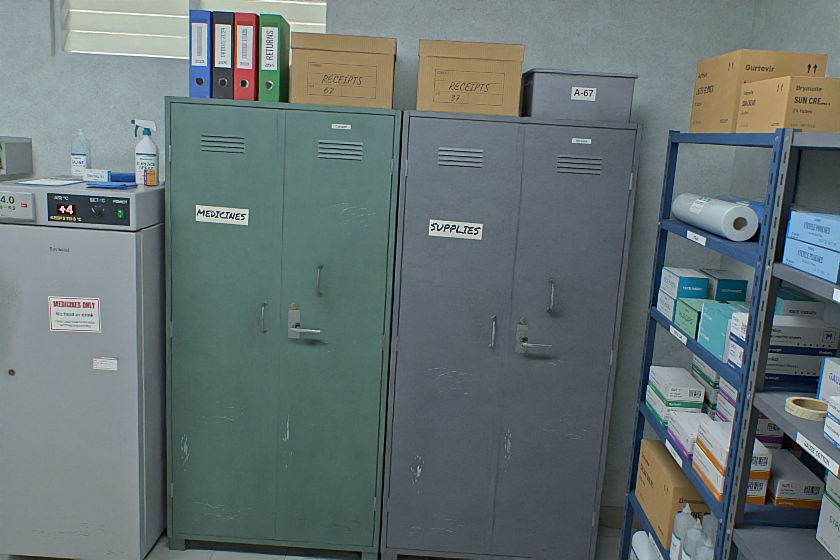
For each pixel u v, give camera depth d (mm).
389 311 2924
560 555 3097
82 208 2712
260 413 3018
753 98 2051
